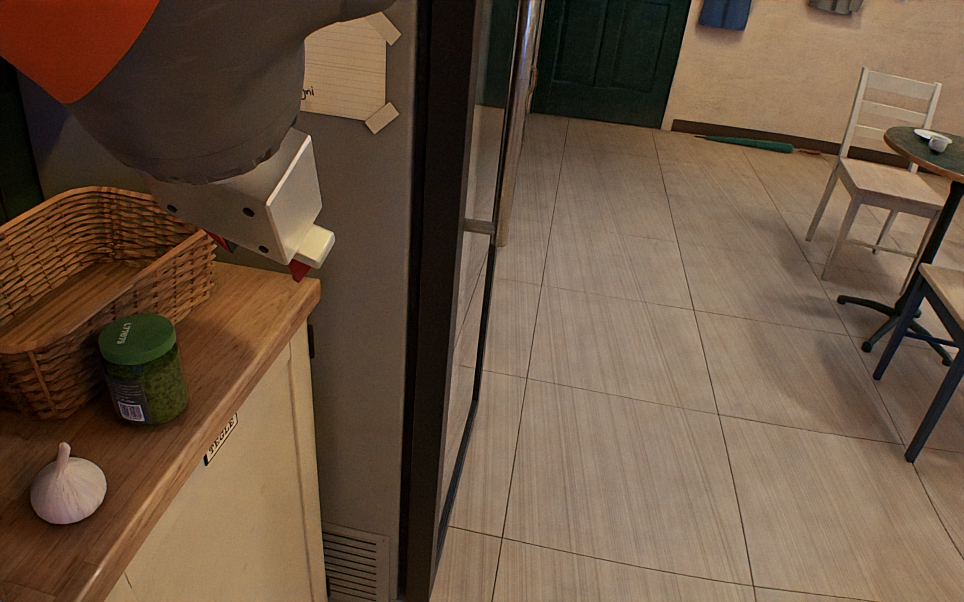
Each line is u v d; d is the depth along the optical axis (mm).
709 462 1734
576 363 2069
